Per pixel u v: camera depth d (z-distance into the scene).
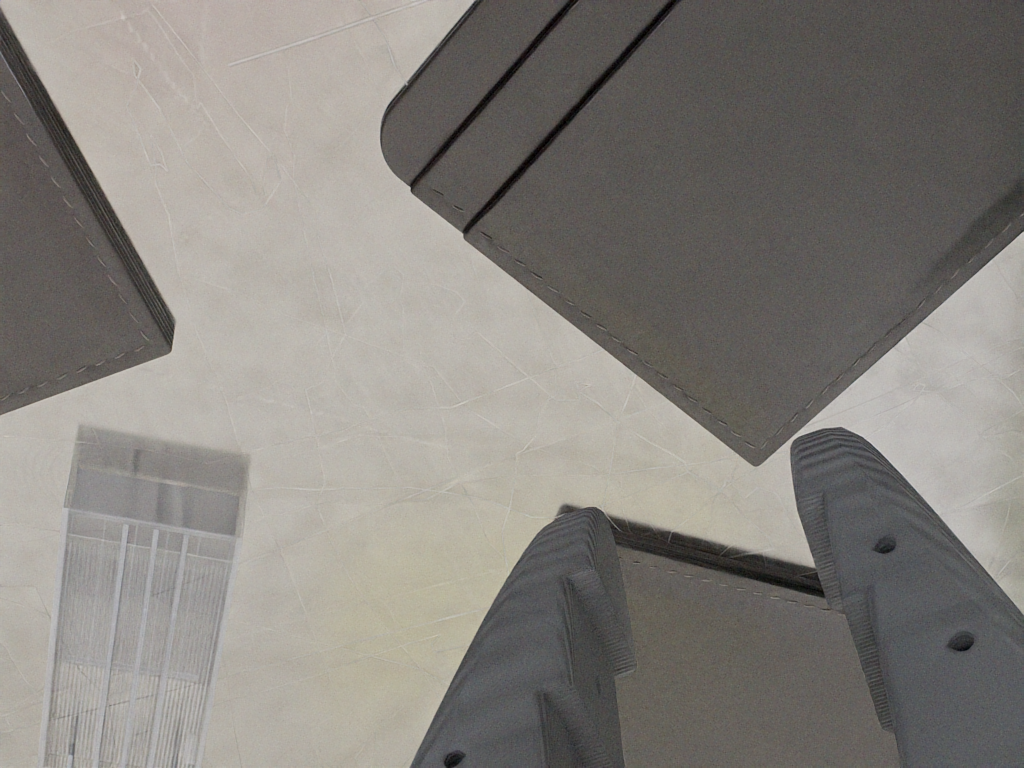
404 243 0.230
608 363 0.244
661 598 0.268
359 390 0.245
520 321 0.239
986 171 0.223
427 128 0.218
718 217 0.226
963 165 0.223
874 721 0.288
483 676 0.126
